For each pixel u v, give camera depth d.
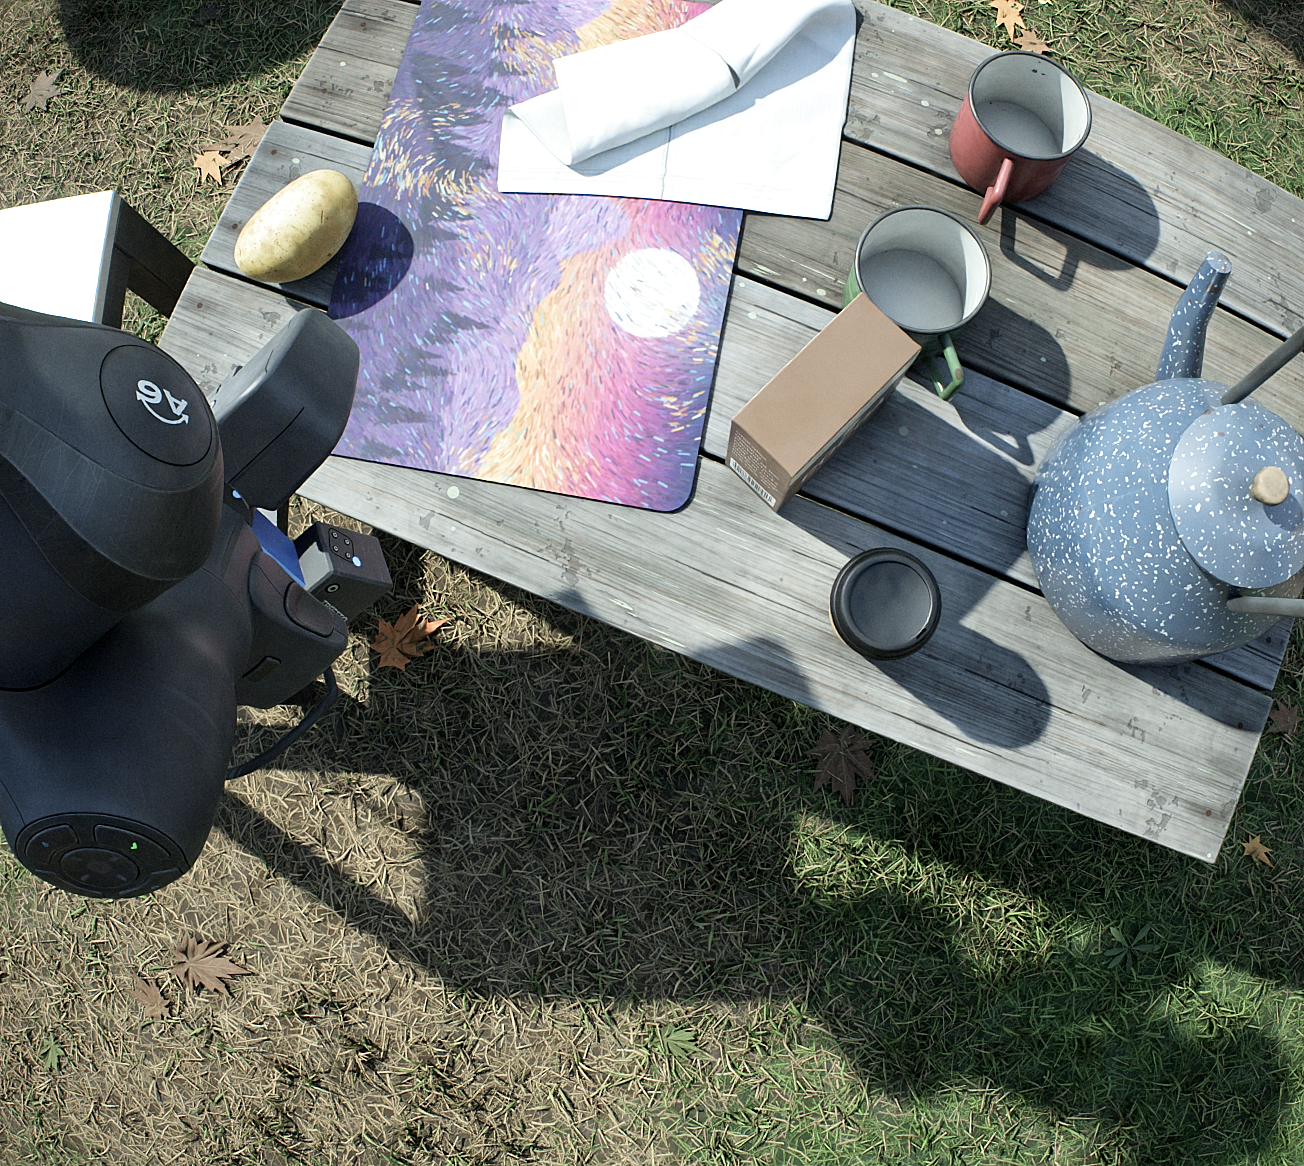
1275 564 0.612
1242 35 1.410
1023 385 0.797
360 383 0.794
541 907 1.308
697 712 1.326
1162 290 0.802
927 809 1.304
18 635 0.346
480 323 0.797
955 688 0.776
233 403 0.495
